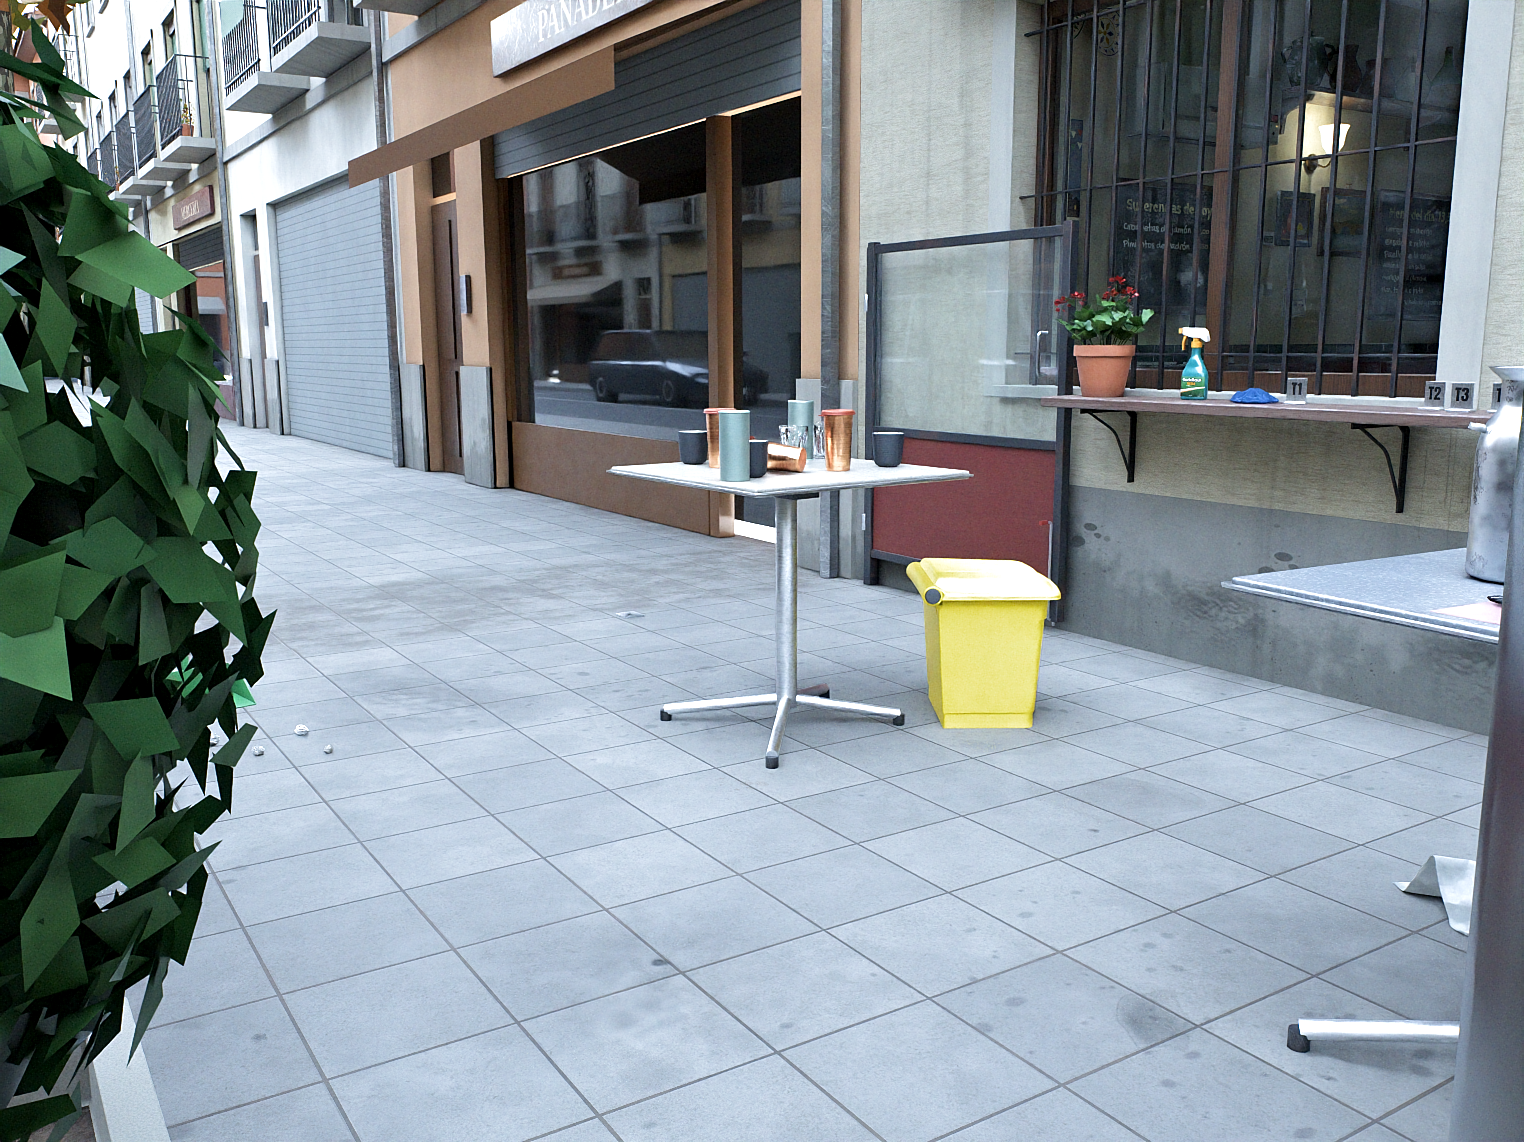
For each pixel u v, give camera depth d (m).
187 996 2.136
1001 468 4.908
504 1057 1.949
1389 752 3.373
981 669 3.562
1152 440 4.379
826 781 3.169
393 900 2.501
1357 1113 1.798
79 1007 0.547
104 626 0.461
